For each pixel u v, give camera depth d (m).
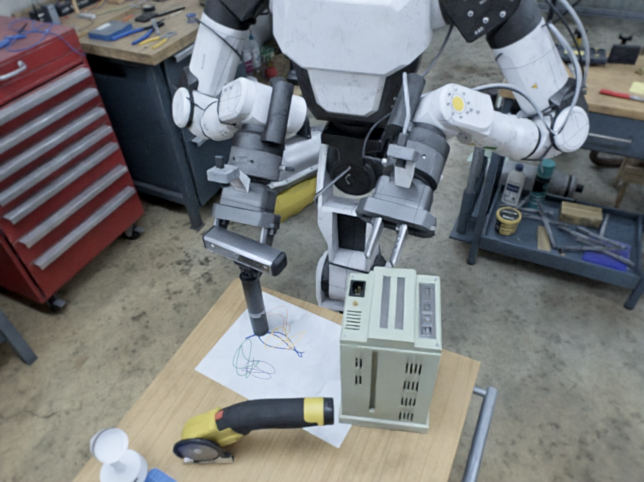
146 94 2.046
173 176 2.324
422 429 0.777
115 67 2.023
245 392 0.851
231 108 0.798
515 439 1.620
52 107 1.742
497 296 2.065
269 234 0.816
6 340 1.805
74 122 1.825
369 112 0.909
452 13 0.777
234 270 2.233
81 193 1.954
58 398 1.793
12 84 1.607
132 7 2.001
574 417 1.667
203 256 2.307
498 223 2.093
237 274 2.214
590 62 1.707
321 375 0.870
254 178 0.804
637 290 1.915
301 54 0.852
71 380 1.846
